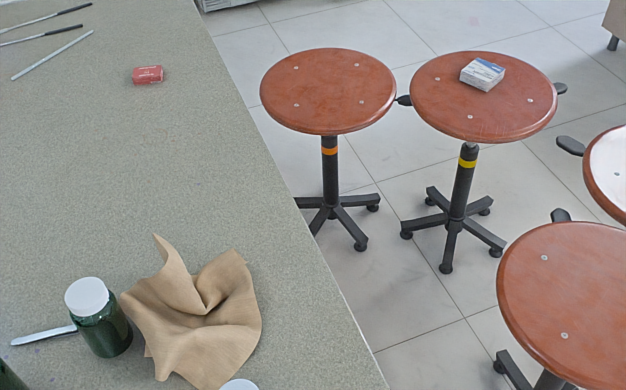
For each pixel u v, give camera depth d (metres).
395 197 2.003
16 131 0.990
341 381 0.658
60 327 0.722
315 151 2.180
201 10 2.939
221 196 0.865
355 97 1.492
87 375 0.676
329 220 1.943
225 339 0.668
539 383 1.300
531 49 2.584
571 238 1.132
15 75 1.106
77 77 1.093
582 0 2.857
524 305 1.033
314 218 1.849
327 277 0.757
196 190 0.876
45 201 0.873
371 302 1.717
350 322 0.710
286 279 0.758
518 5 2.849
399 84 2.446
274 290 0.747
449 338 1.626
